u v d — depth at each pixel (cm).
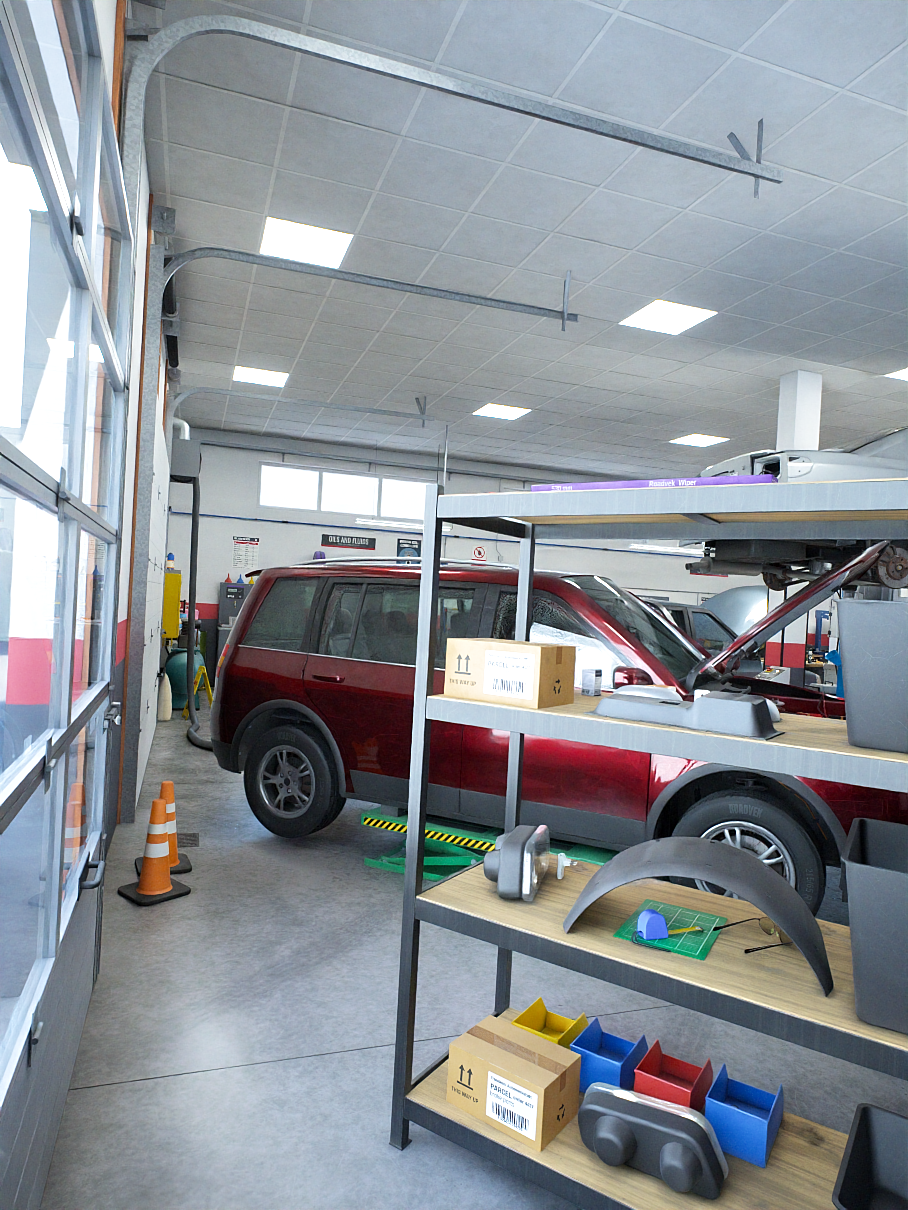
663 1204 177.4
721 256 529.3
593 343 715.2
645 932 189.6
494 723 198.9
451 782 411.4
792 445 759.0
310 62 359.2
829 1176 189.4
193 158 444.8
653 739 176.2
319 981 301.4
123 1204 187.6
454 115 392.4
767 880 192.1
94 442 282.2
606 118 388.1
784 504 162.2
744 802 345.9
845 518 203.6
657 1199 178.9
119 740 473.9
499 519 244.0
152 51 288.1
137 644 484.8
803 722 198.4
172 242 553.3
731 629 943.8
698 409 922.3
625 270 559.1
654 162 423.7
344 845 468.6
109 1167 199.2
